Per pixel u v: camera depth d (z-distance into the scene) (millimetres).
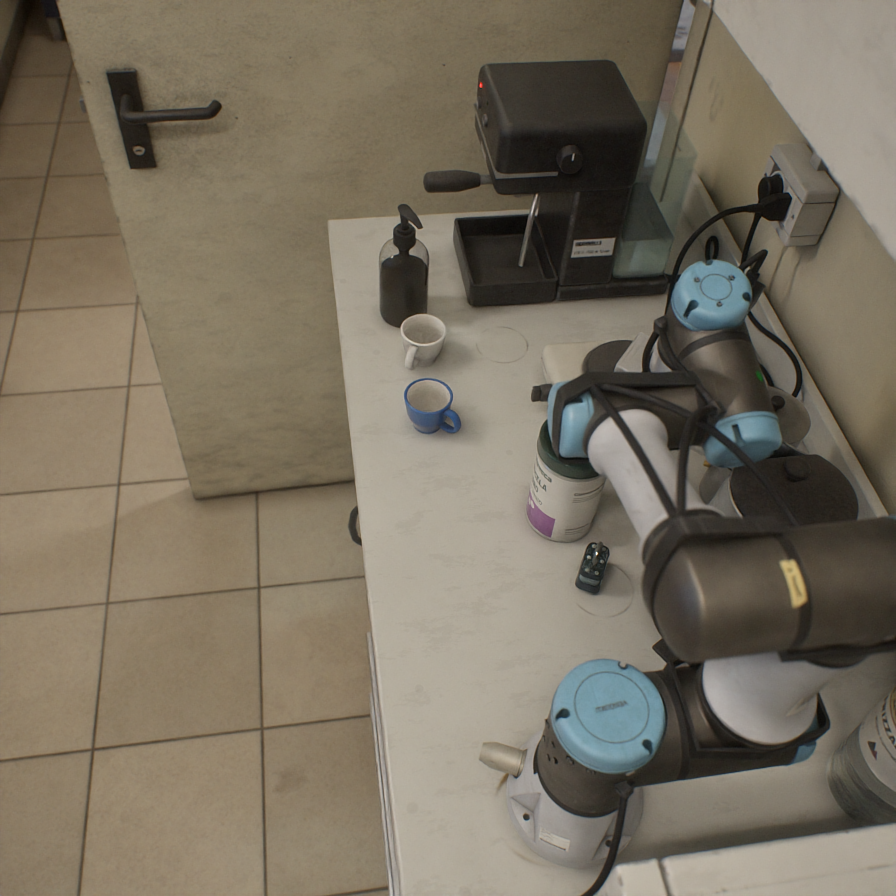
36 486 2195
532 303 1338
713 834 862
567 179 1169
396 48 1425
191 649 1939
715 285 749
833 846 597
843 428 1139
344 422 2068
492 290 1301
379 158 1568
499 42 1448
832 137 591
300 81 1438
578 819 791
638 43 1492
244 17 1348
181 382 1884
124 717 1837
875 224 554
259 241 1654
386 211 1653
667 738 723
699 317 743
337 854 1688
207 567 2071
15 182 2974
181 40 1357
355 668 1928
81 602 2000
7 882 1633
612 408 667
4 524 2121
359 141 1536
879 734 795
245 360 1869
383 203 1639
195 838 1695
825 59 591
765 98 1260
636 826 838
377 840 1707
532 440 1168
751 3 679
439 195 1648
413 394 1161
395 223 1447
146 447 2287
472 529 1075
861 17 550
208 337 1805
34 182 2978
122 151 1474
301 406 2003
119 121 1428
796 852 594
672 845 854
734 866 586
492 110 1146
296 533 2141
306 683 1901
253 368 1890
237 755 1798
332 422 2061
